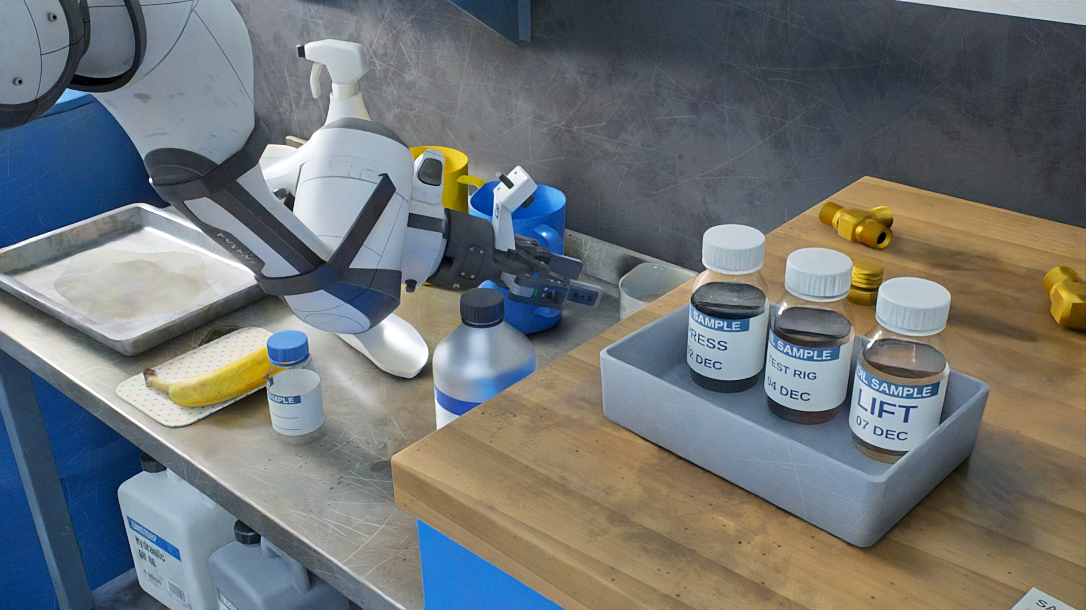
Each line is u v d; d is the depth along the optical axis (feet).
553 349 4.031
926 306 1.972
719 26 3.828
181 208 2.505
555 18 4.327
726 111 3.938
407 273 3.292
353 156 2.885
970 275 2.902
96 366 3.981
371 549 3.049
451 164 4.594
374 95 5.289
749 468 2.052
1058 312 2.629
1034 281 2.864
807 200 3.844
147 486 5.287
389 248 2.883
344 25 5.247
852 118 3.611
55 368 3.984
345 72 4.641
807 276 2.113
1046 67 3.140
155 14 2.157
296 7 5.454
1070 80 3.110
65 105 5.172
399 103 5.182
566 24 4.299
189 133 2.340
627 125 4.277
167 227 4.983
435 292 4.467
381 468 3.389
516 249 3.462
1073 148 3.172
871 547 1.941
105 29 2.105
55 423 5.716
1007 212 3.276
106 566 6.219
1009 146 3.295
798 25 3.620
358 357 4.005
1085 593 1.830
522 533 1.997
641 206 4.382
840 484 1.902
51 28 1.785
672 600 1.830
